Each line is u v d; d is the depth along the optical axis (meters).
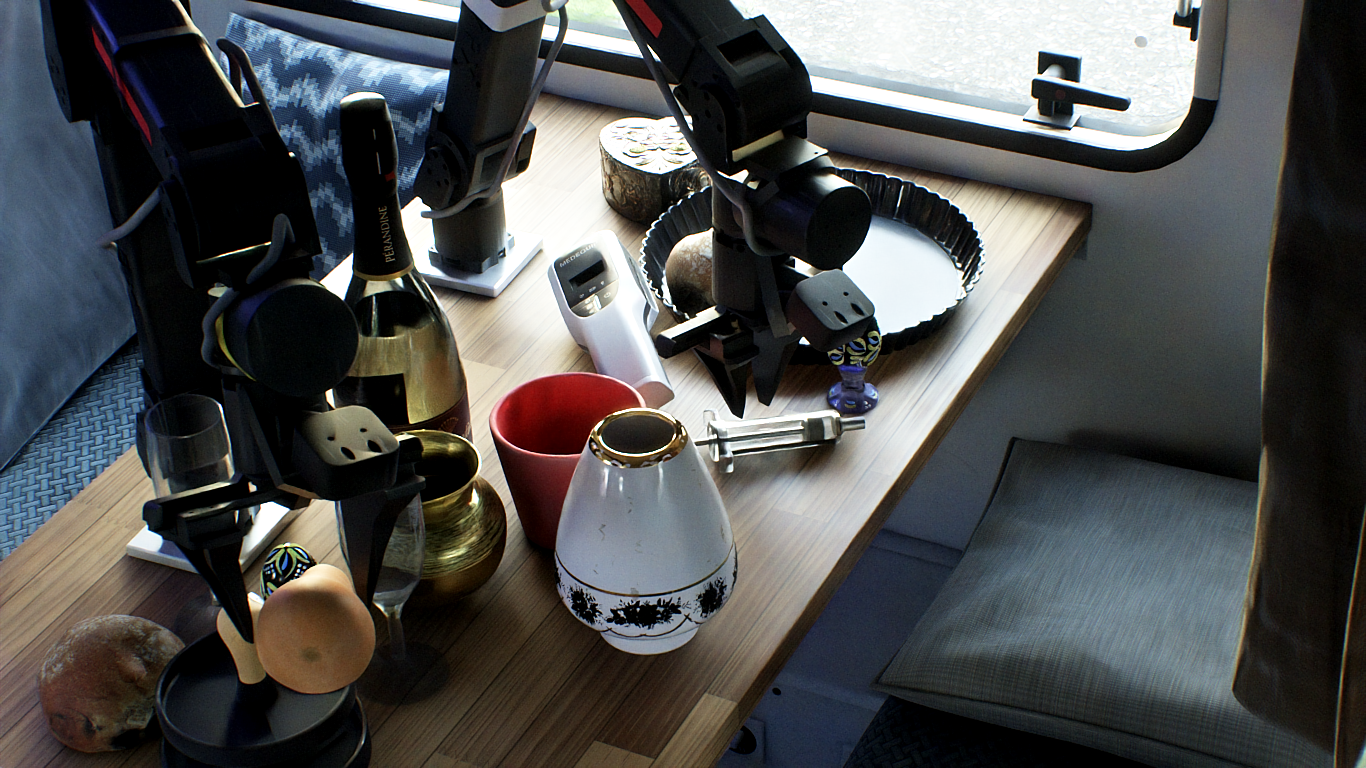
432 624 1.692
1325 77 1.214
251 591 1.729
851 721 2.284
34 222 2.391
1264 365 1.329
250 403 1.374
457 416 1.753
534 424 1.773
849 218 1.669
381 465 1.333
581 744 1.588
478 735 1.599
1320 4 1.199
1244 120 2.018
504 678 1.644
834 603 2.346
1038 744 1.973
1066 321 2.206
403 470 1.444
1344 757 1.295
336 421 1.347
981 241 2.018
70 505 1.819
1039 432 2.288
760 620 1.683
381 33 2.385
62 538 1.787
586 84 2.305
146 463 1.717
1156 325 2.166
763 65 1.661
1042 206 2.120
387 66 2.340
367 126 1.625
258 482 1.378
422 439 1.708
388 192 1.660
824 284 1.706
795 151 1.681
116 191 1.587
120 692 1.578
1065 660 1.925
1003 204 2.125
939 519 2.401
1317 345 1.287
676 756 1.576
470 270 2.046
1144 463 2.167
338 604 1.400
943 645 1.954
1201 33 1.988
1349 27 1.190
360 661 1.407
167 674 1.563
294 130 2.371
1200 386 2.180
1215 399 2.180
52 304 2.376
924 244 2.073
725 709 1.610
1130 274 2.149
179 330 1.642
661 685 1.632
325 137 2.345
